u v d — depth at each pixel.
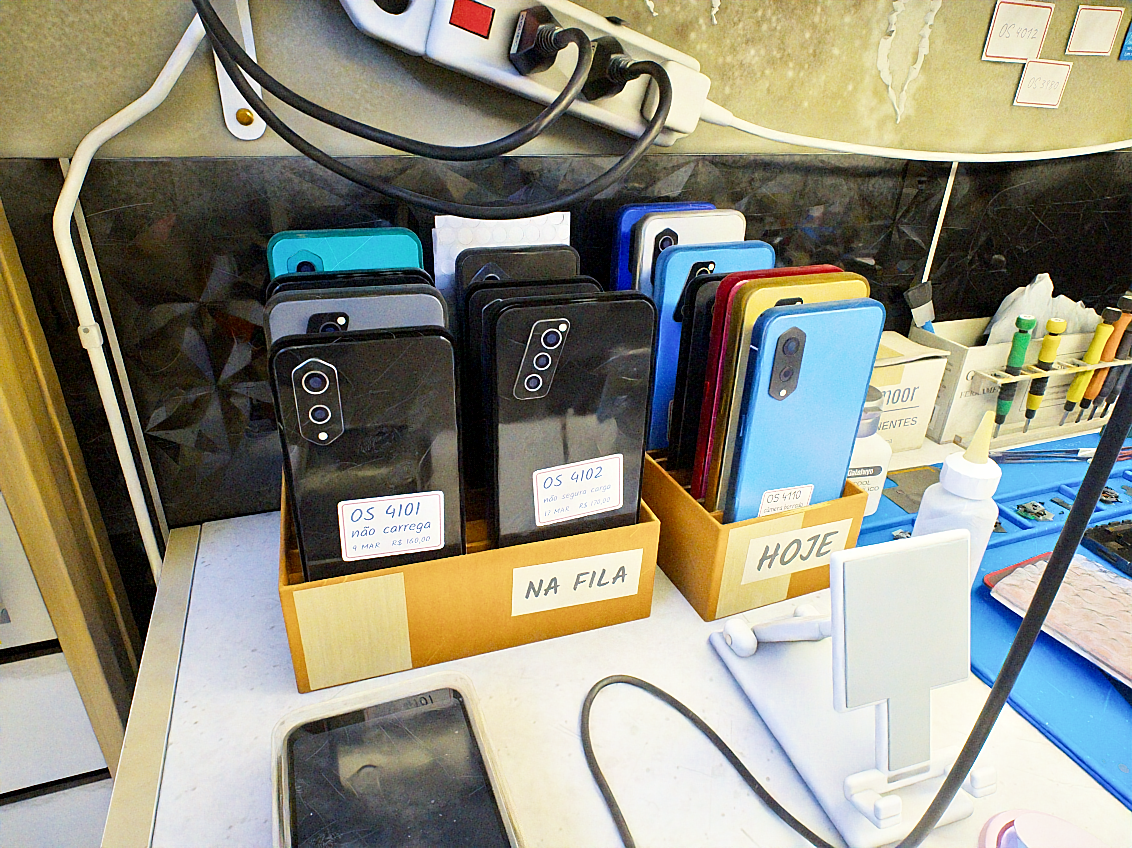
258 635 0.371
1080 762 0.313
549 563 0.351
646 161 0.463
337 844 0.240
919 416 0.566
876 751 0.278
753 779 0.299
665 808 0.290
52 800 0.430
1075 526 0.155
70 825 0.442
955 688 0.353
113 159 0.363
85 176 0.361
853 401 0.368
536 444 0.326
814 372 0.348
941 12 0.499
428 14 0.364
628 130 0.421
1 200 0.353
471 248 0.375
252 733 0.317
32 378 0.366
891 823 0.259
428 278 0.339
